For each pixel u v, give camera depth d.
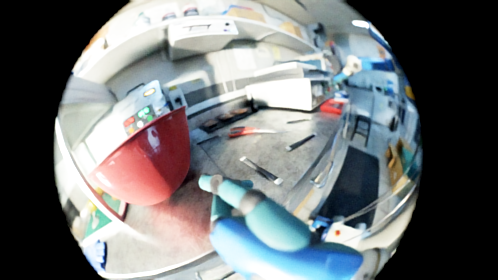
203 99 0.603
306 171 0.170
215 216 0.072
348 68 0.246
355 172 0.806
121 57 0.159
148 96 0.283
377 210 0.338
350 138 1.283
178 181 0.188
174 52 0.317
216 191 0.084
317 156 0.188
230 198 0.074
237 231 0.053
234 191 0.075
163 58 0.363
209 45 0.386
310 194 0.885
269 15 0.484
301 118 0.362
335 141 0.597
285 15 0.544
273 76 0.455
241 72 0.659
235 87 0.683
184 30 0.212
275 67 0.433
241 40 0.542
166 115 0.126
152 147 0.116
